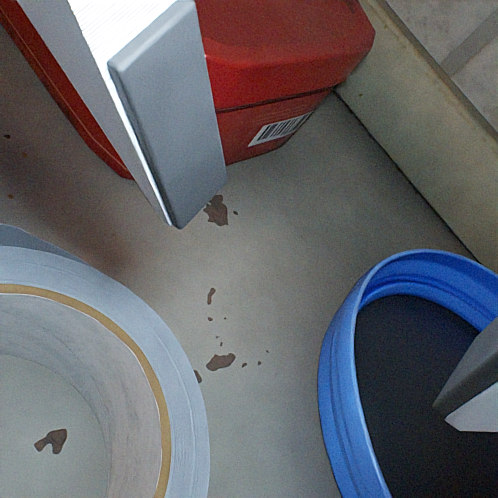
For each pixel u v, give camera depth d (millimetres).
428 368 285
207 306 237
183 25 56
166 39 55
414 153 369
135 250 232
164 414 155
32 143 232
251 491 206
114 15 51
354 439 207
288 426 228
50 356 182
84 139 245
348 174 348
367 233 326
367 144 378
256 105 242
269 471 214
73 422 185
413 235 351
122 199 242
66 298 157
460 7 351
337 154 352
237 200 281
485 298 322
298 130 343
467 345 315
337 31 257
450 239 372
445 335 309
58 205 224
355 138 374
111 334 159
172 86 60
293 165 322
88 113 235
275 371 239
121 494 166
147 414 160
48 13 51
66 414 185
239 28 213
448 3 355
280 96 244
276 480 213
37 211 217
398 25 350
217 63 196
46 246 164
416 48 347
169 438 152
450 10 355
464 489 255
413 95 354
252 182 294
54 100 249
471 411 58
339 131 368
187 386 163
